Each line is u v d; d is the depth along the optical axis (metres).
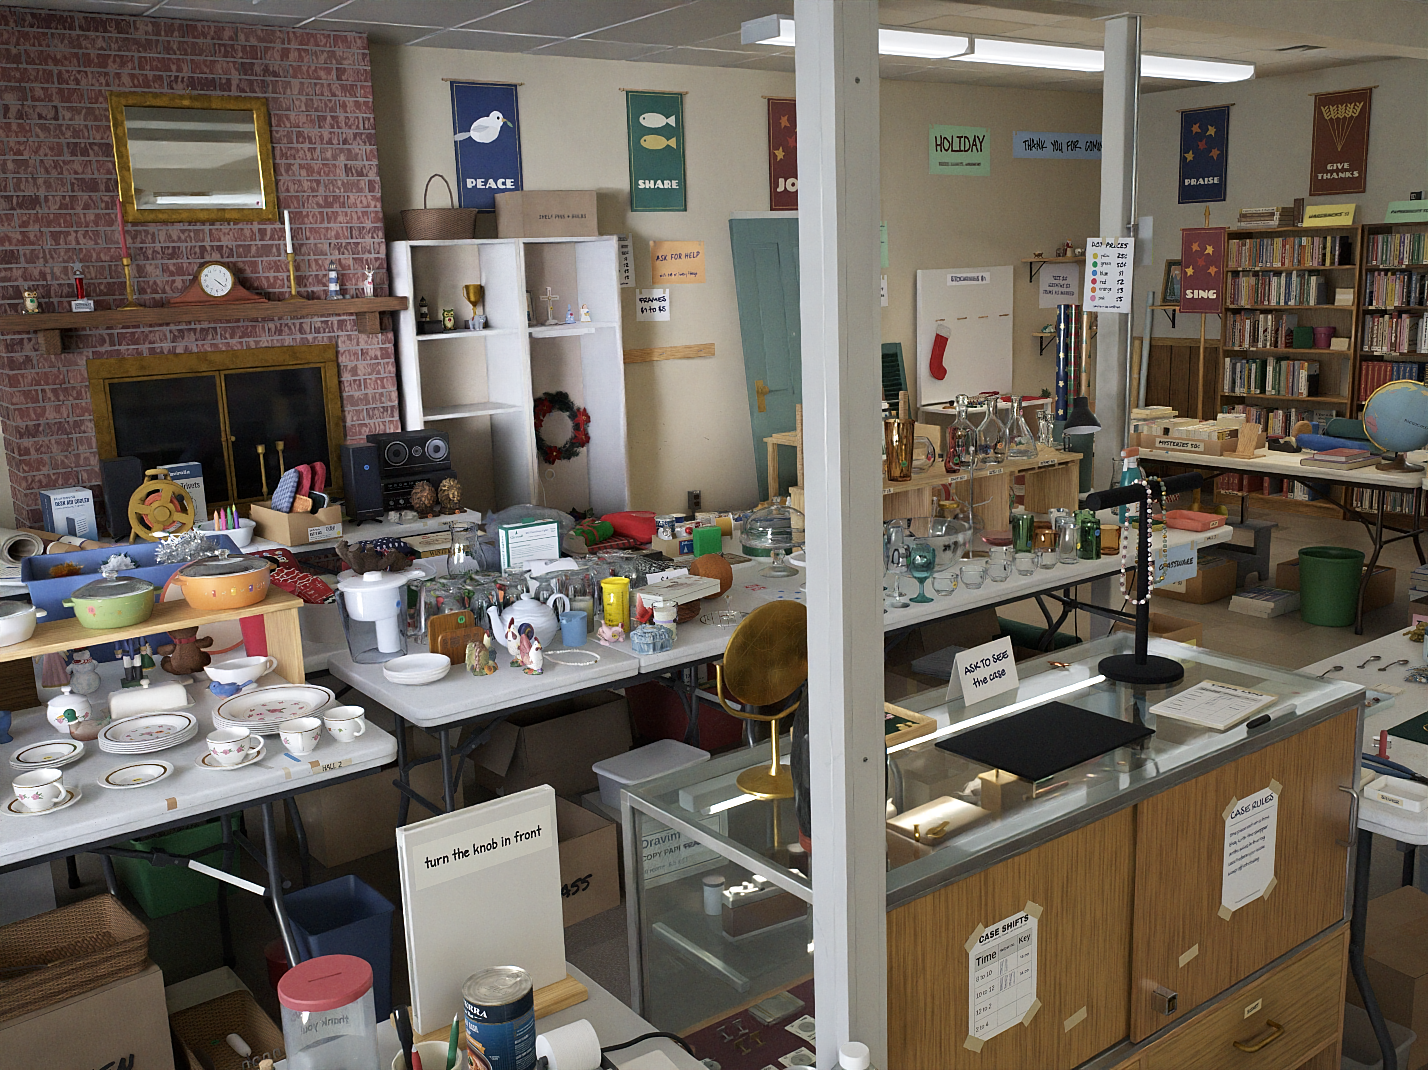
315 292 5.793
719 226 7.400
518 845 1.778
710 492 7.630
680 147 7.151
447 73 6.321
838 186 1.298
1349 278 8.323
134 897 3.814
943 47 6.312
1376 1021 2.537
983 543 4.590
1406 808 2.343
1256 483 8.861
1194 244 8.321
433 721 3.081
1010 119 8.672
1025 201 8.871
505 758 4.286
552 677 3.273
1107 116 5.003
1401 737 2.681
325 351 5.834
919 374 8.423
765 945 3.423
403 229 6.302
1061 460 4.827
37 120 5.063
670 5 5.428
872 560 1.400
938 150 8.320
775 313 7.550
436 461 5.677
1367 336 8.024
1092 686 5.178
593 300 6.798
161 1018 2.833
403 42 6.082
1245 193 8.798
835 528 1.373
